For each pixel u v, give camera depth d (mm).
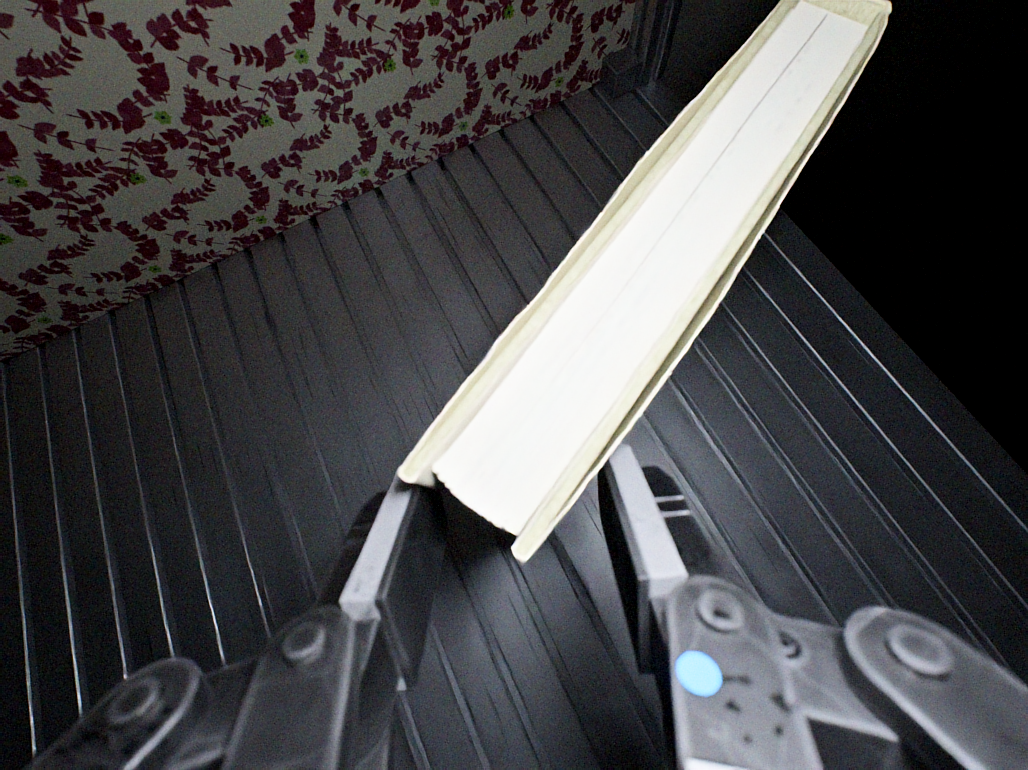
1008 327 1233
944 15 1098
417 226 538
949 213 1363
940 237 1340
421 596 79
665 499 80
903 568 374
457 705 378
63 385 512
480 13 443
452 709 372
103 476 480
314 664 53
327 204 552
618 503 74
